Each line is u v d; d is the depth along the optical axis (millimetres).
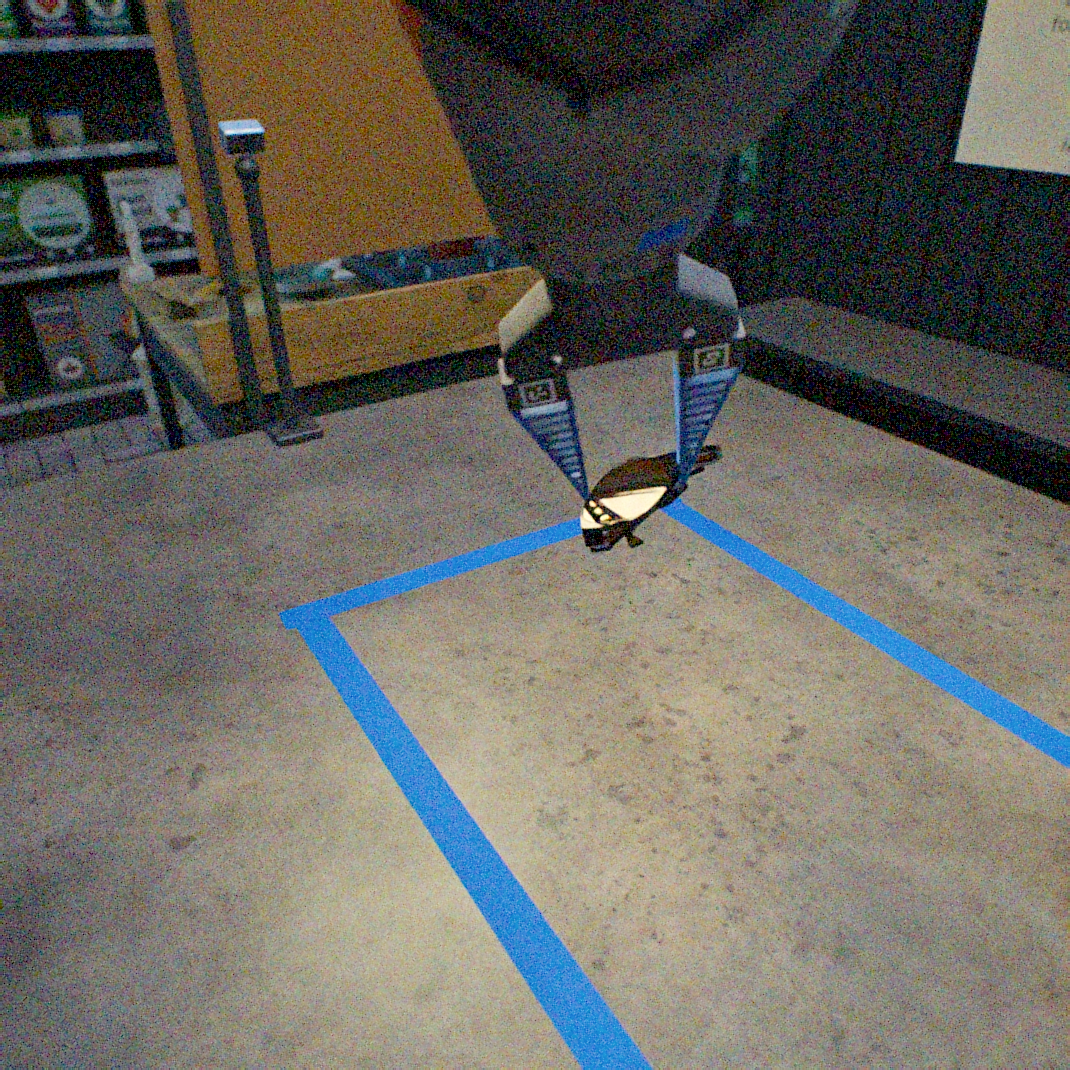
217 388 1558
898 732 625
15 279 3173
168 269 3623
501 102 264
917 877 519
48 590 811
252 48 1348
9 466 3167
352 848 547
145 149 3221
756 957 477
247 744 629
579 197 302
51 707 669
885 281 1405
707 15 207
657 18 210
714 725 636
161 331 1872
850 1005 453
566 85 239
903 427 1456
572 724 640
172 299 1900
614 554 844
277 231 1484
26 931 501
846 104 1373
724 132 247
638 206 307
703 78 224
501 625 748
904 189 1330
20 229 3167
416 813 570
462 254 2194
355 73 1444
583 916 502
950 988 460
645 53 222
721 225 1701
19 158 3027
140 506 953
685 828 555
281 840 554
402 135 1529
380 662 708
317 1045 441
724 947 483
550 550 853
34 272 3195
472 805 575
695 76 222
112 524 919
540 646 721
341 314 1624
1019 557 823
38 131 3360
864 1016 448
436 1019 451
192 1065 434
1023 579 791
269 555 857
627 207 306
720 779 590
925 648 708
